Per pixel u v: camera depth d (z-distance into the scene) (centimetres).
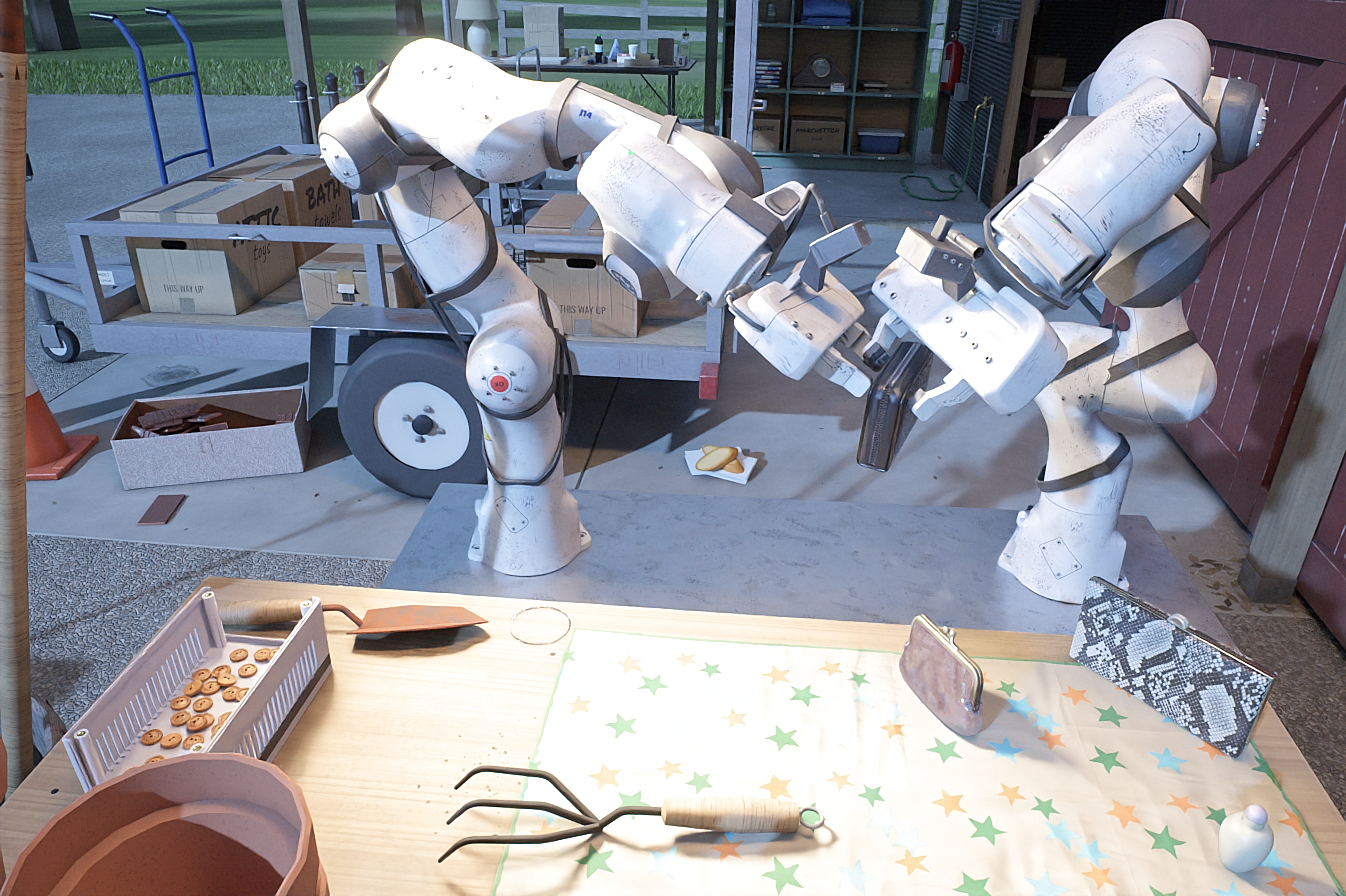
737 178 90.7
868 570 141.5
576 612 105.9
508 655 99.1
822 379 359.2
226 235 257.4
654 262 86.4
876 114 743.9
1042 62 588.8
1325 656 217.4
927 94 1182.9
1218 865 76.3
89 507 266.7
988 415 333.2
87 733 75.7
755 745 88.1
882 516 155.4
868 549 146.6
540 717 91.1
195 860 55.1
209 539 253.4
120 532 255.5
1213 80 105.6
